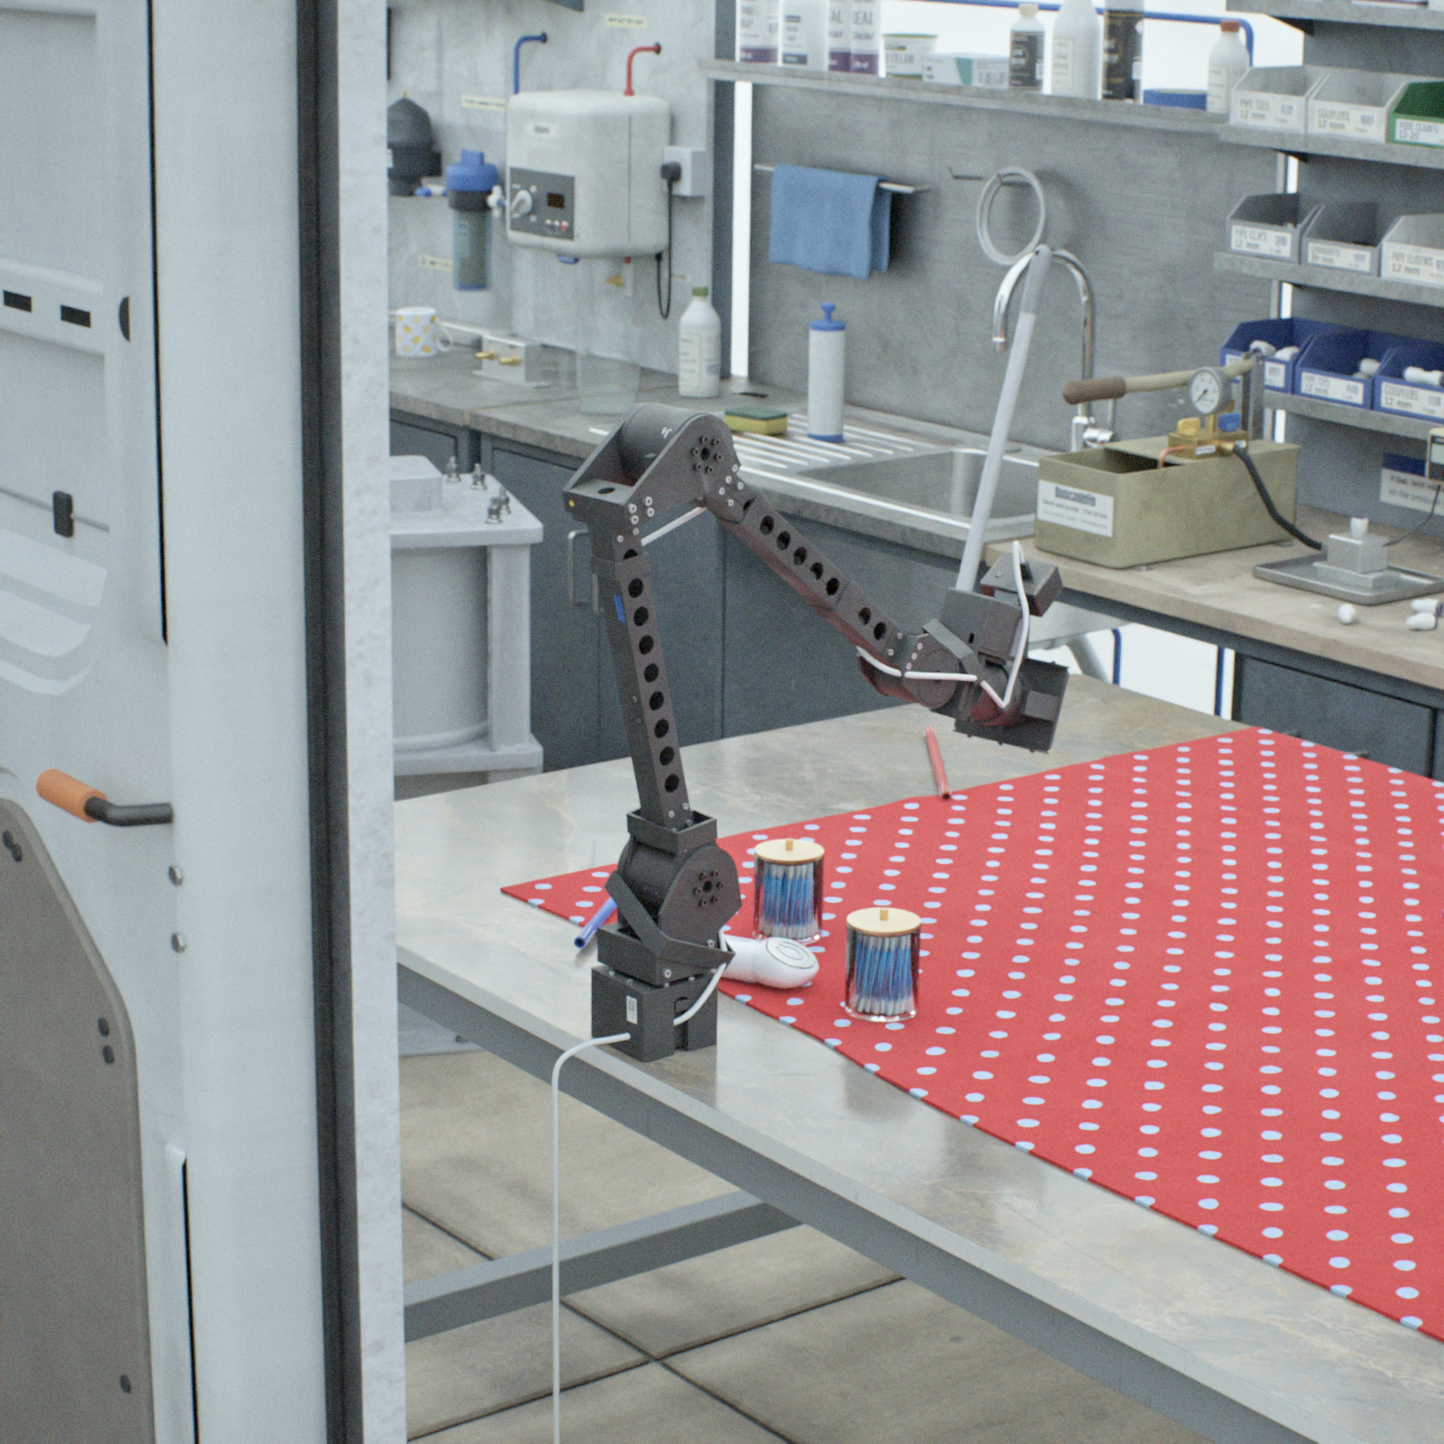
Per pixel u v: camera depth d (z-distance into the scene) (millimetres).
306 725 1833
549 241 5977
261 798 1828
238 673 1803
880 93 5432
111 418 1828
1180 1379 2397
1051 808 3690
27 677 1964
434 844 3540
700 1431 3966
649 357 6147
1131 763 3868
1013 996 3089
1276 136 4676
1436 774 4086
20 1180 2077
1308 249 4672
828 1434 3963
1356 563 4421
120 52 1745
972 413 5552
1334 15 4552
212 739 1807
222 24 1709
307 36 1718
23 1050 2040
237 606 1793
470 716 5147
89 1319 2025
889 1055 2938
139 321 1763
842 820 3635
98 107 1907
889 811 3671
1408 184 4715
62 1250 2041
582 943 3216
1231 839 3584
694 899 2919
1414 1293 2460
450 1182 4694
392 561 5007
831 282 5797
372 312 1744
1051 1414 4020
